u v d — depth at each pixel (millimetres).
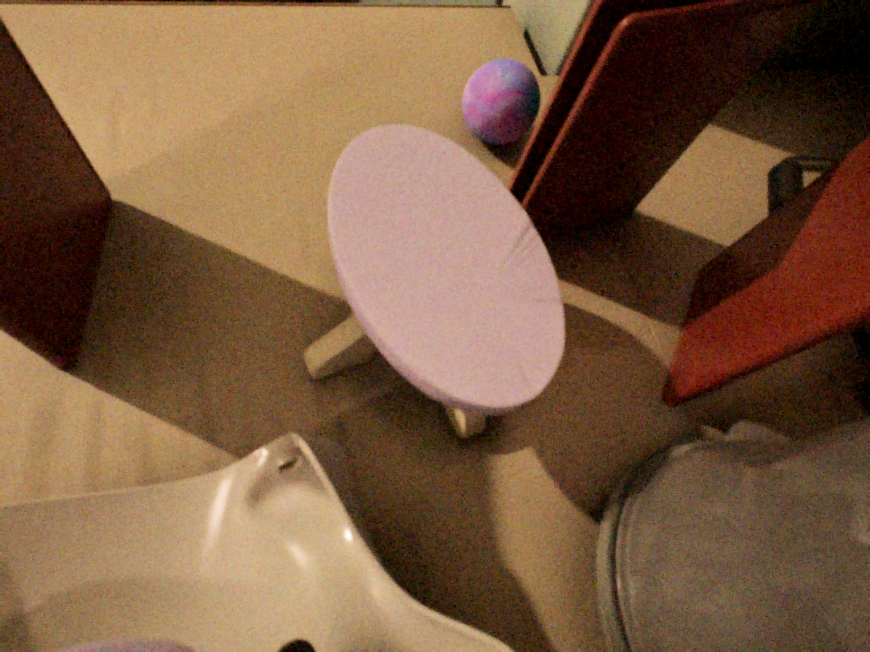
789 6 141
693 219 240
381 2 623
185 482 142
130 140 211
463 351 131
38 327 149
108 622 135
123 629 136
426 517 166
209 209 203
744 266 188
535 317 139
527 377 132
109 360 172
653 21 124
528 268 145
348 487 130
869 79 312
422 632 121
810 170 218
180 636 138
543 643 156
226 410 171
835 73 309
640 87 147
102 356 173
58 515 133
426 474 172
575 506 175
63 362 164
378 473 170
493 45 272
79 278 172
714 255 233
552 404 190
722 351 171
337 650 120
